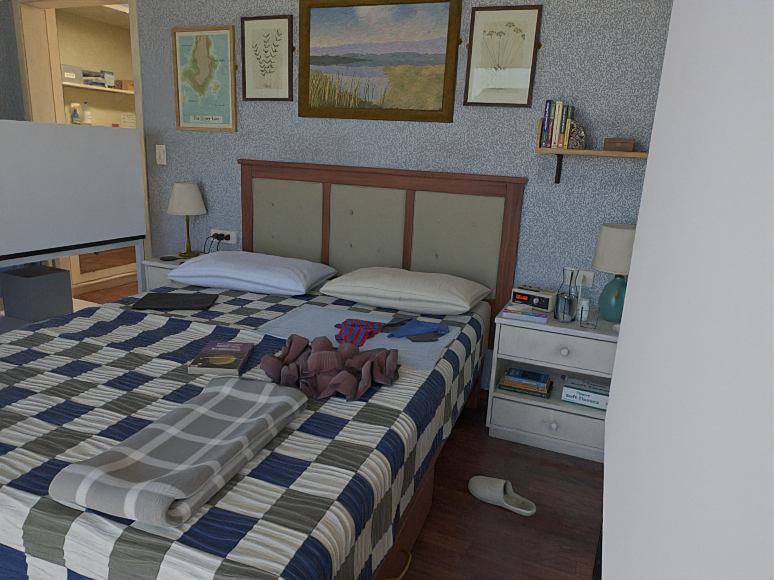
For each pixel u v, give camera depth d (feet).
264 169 9.941
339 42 8.967
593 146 7.899
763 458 0.409
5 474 3.658
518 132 8.254
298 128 9.643
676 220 1.077
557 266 8.454
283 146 9.833
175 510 3.270
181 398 4.866
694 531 0.582
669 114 1.543
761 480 0.407
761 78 0.580
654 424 0.974
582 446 7.612
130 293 14.723
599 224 8.093
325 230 9.727
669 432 0.814
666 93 1.746
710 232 0.729
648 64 7.418
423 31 8.417
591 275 8.204
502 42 8.024
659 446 0.885
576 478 7.265
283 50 9.384
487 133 8.426
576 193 8.122
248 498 3.529
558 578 5.521
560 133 7.578
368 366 5.098
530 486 7.036
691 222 0.894
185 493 3.288
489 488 6.642
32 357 5.562
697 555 0.556
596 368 7.308
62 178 8.630
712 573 0.495
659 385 0.982
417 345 6.453
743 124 0.631
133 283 15.737
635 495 1.086
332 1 8.835
